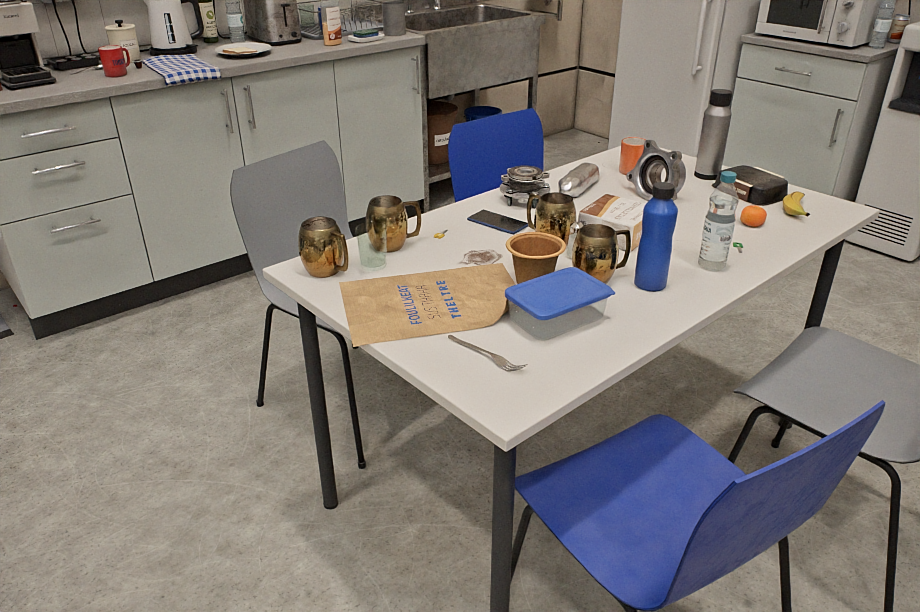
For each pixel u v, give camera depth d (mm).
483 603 1788
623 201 1849
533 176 1966
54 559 1911
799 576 1850
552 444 2282
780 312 2954
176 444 2293
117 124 2629
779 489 1121
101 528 2000
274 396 2500
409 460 2224
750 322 2890
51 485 2142
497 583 1464
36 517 2036
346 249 1608
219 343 2784
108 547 1944
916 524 1995
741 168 2123
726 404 2447
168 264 2956
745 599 1793
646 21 3613
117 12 3011
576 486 1502
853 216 1939
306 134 3123
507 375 1337
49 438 2321
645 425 1668
